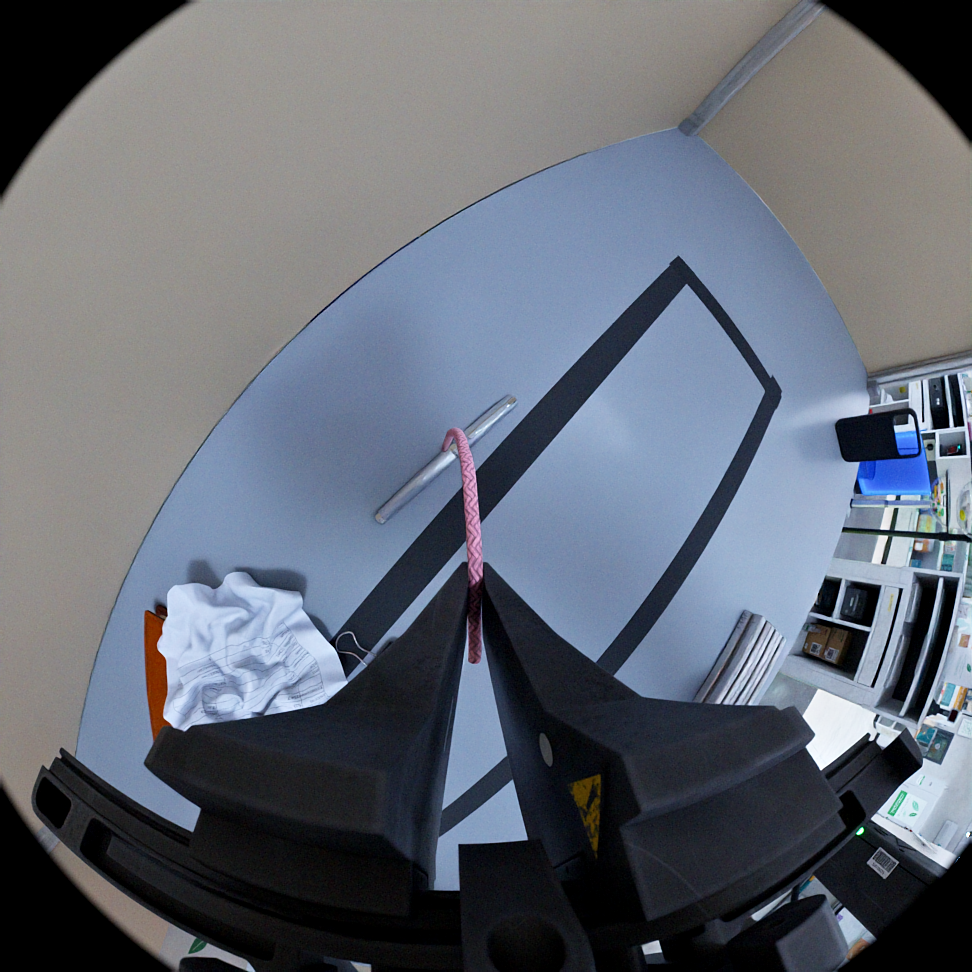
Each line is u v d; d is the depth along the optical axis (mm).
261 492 218
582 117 210
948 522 727
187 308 113
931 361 297
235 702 174
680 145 342
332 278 206
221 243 102
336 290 222
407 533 245
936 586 759
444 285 252
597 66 136
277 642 202
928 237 161
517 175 258
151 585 187
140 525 175
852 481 419
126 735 158
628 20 81
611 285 290
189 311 116
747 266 353
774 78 157
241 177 81
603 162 297
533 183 273
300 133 82
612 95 189
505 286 264
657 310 303
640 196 308
